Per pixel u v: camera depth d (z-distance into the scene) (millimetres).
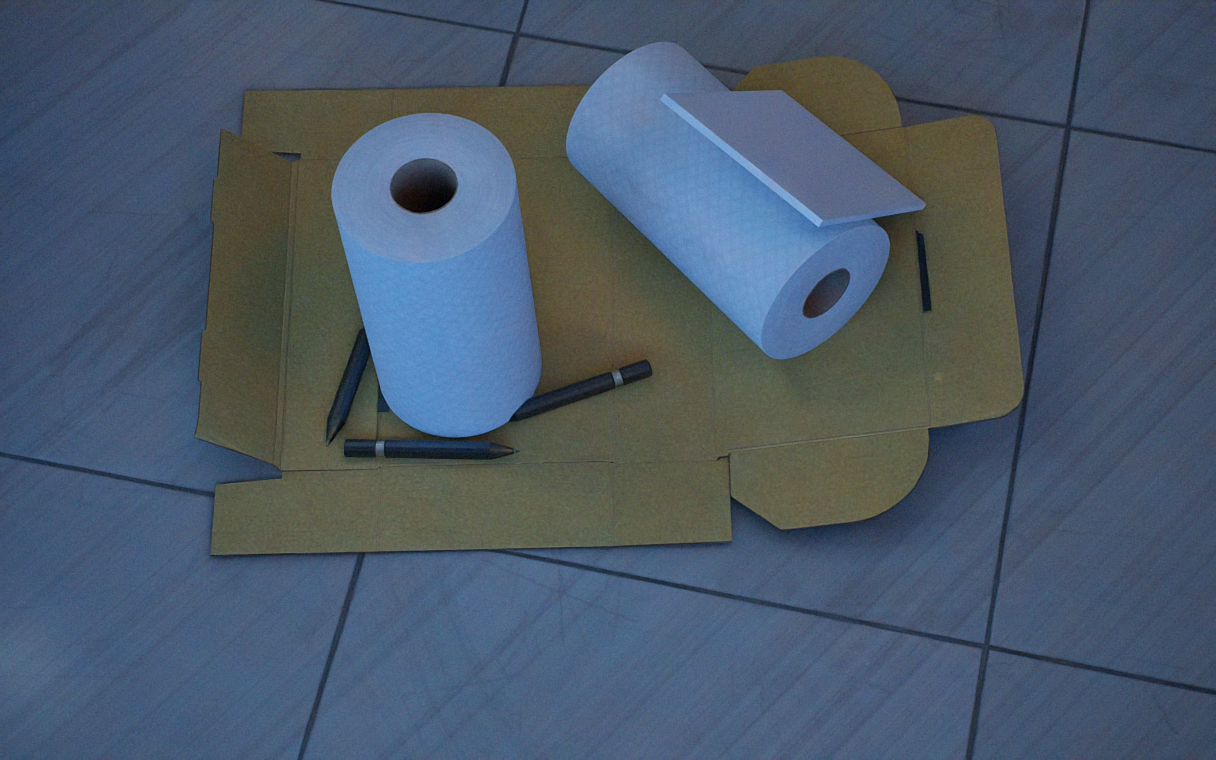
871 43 1892
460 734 1617
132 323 1776
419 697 1630
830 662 1639
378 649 1647
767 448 1704
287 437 1723
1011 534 1683
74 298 1787
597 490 1701
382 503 1698
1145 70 1875
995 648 1644
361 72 1884
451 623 1656
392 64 1888
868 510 1658
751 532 1686
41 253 1807
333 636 1653
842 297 1703
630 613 1658
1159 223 1807
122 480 1714
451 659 1643
